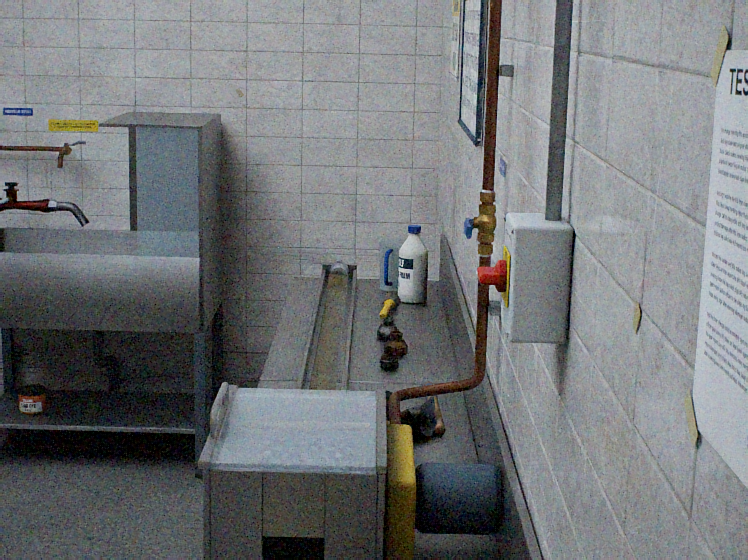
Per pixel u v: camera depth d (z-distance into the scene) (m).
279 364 3.131
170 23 4.730
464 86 3.281
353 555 1.886
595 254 1.357
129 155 4.789
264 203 4.879
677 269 0.988
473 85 2.975
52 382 5.045
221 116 4.806
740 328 0.808
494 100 2.240
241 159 4.842
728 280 0.839
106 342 5.007
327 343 3.315
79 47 4.752
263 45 4.746
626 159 1.201
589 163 1.409
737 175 0.824
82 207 4.888
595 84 1.379
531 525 1.780
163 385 5.045
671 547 0.981
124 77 4.777
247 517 1.873
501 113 2.421
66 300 4.394
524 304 1.516
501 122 2.417
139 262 4.362
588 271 1.397
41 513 4.178
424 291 3.827
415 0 4.706
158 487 4.439
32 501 4.278
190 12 4.721
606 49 1.317
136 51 4.753
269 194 4.871
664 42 1.049
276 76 4.771
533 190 1.908
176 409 4.760
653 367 1.064
